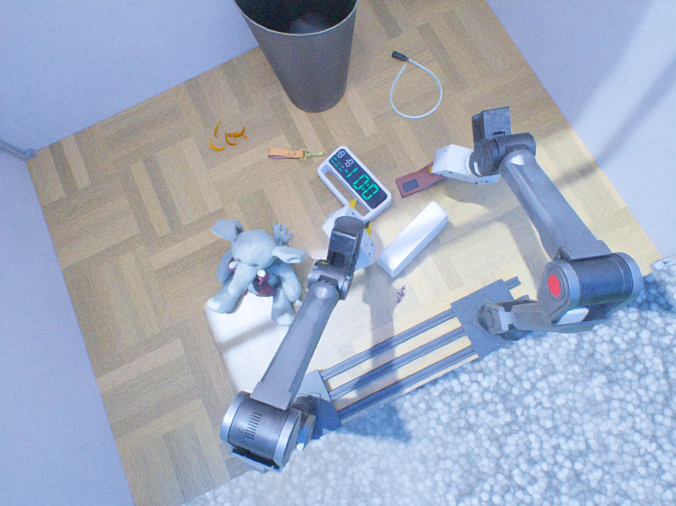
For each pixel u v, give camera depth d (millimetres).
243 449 509
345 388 849
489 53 996
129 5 812
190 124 1027
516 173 565
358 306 898
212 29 948
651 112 731
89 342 933
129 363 916
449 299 884
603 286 424
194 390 891
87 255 978
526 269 883
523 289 875
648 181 808
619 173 869
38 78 869
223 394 884
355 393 861
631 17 686
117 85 973
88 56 872
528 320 588
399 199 940
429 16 1031
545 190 527
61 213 1006
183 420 880
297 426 463
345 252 661
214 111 1028
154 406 891
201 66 1034
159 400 893
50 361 820
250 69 1044
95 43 853
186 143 1017
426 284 895
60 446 752
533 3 879
